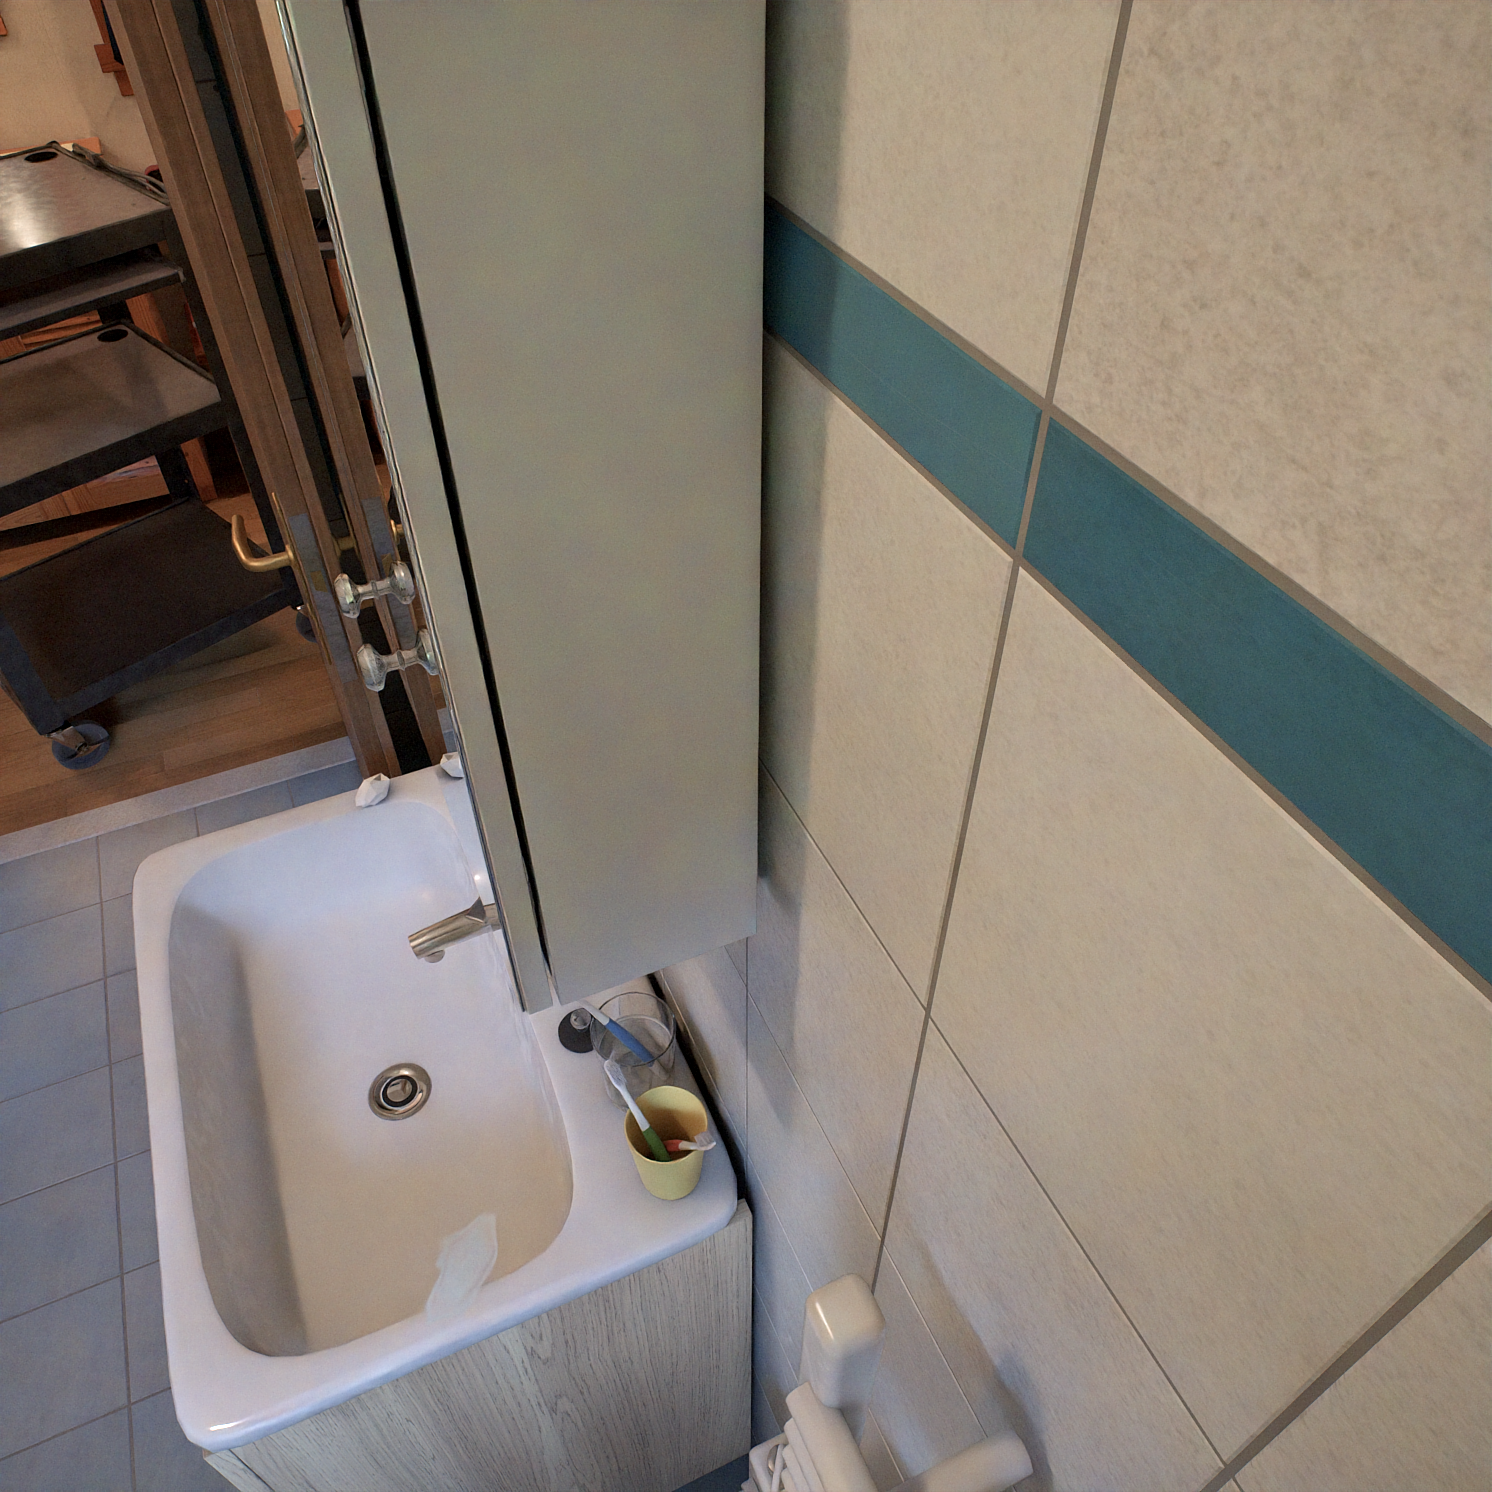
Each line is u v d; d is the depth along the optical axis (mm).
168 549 2864
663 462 468
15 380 2500
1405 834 245
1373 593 235
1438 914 243
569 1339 1017
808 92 384
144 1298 1755
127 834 2442
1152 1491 452
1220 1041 326
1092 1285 448
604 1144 1025
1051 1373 513
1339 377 227
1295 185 224
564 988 674
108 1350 1702
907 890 504
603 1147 1023
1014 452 336
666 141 387
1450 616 220
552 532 468
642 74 370
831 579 483
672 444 464
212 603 2699
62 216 2133
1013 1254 513
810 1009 697
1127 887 347
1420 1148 267
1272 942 294
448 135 359
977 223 321
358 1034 1271
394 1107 1208
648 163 389
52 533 3283
